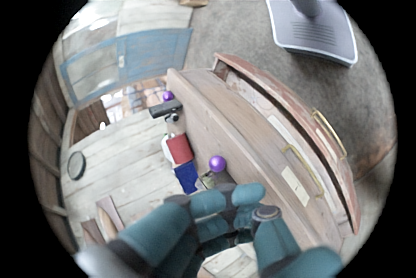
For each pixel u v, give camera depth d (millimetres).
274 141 315
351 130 425
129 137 945
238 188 125
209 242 111
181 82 350
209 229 105
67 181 425
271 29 605
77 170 533
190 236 90
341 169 208
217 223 113
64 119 675
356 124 371
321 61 449
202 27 1120
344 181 182
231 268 494
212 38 1121
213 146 340
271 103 446
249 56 928
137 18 707
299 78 676
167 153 581
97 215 455
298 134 395
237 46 959
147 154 912
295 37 363
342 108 456
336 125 543
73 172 497
